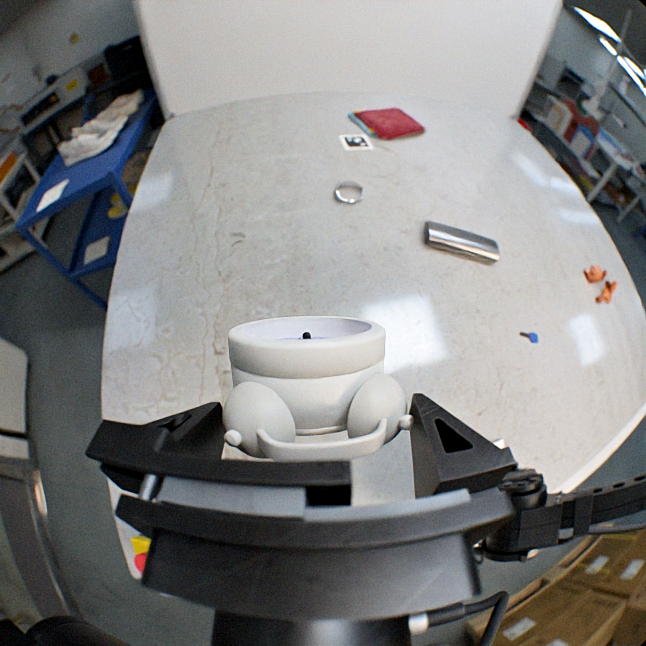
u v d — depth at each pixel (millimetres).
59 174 670
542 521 160
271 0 425
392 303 473
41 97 1078
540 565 822
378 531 50
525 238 554
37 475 941
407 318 463
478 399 410
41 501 874
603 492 128
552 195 649
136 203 569
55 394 1165
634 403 386
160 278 484
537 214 597
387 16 505
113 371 412
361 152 639
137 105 803
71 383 1202
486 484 87
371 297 476
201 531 50
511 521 182
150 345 434
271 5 444
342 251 511
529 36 435
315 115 720
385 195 575
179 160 631
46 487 926
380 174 604
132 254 507
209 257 502
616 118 955
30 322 1334
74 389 1191
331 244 516
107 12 868
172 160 634
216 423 117
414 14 485
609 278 534
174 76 604
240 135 671
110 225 1005
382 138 674
